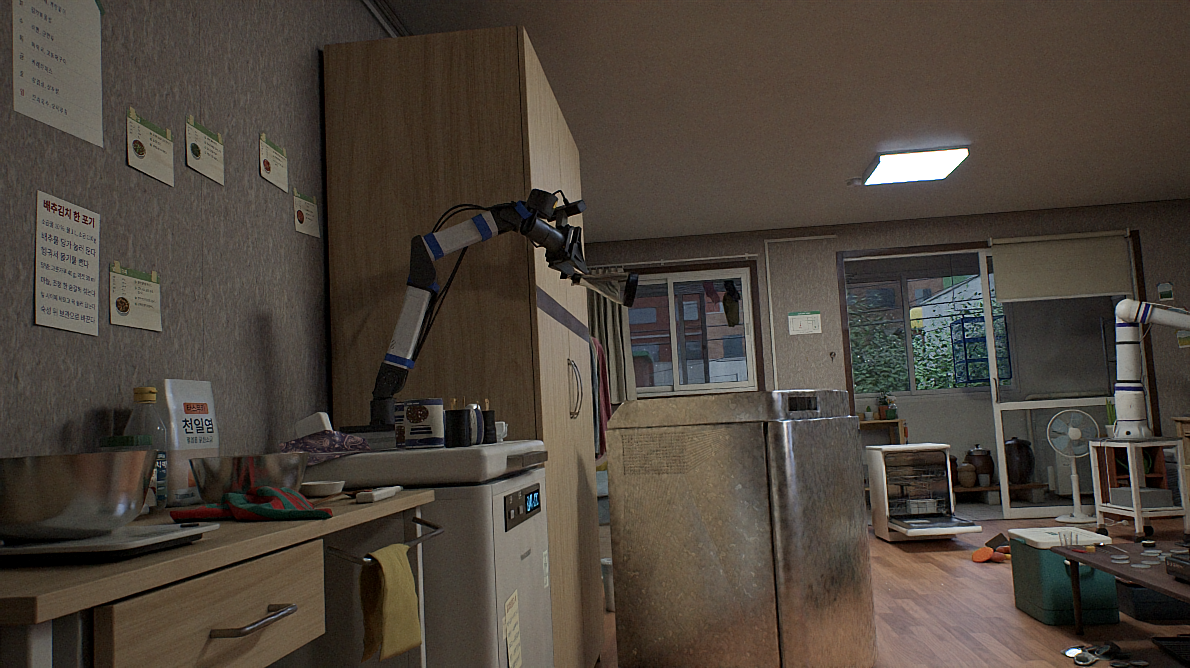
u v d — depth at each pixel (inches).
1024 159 224.31
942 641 139.05
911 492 258.80
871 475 256.89
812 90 168.34
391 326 97.85
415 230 98.51
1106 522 261.14
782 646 106.60
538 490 85.18
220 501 54.66
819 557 109.75
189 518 47.81
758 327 290.65
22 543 33.80
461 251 97.76
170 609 32.14
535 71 105.65
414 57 100.27
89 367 59.93
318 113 100.92
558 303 112.18
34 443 54.53
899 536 242.84
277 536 40.38
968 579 187.20
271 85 89.62
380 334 97.90
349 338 98.22
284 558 41.09
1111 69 165.84
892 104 178.48
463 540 65.69
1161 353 277.37
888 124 190.90
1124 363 231.38
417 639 50.82
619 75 156.04
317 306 97.31
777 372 289.04
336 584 66.39
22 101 55.31
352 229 99.28
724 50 147.82
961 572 195.44
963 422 342.97
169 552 34.60
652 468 116.22
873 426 344.02
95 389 60.39
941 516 244.03
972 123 193.30
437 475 66.33
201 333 73.91
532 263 96.88
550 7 129.36
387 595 47.81
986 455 330.30
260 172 86.09
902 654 132.94
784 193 245.67
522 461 72.88
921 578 191.06
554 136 118.31
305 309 94.22
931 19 140.25
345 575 66.38
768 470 108.61
